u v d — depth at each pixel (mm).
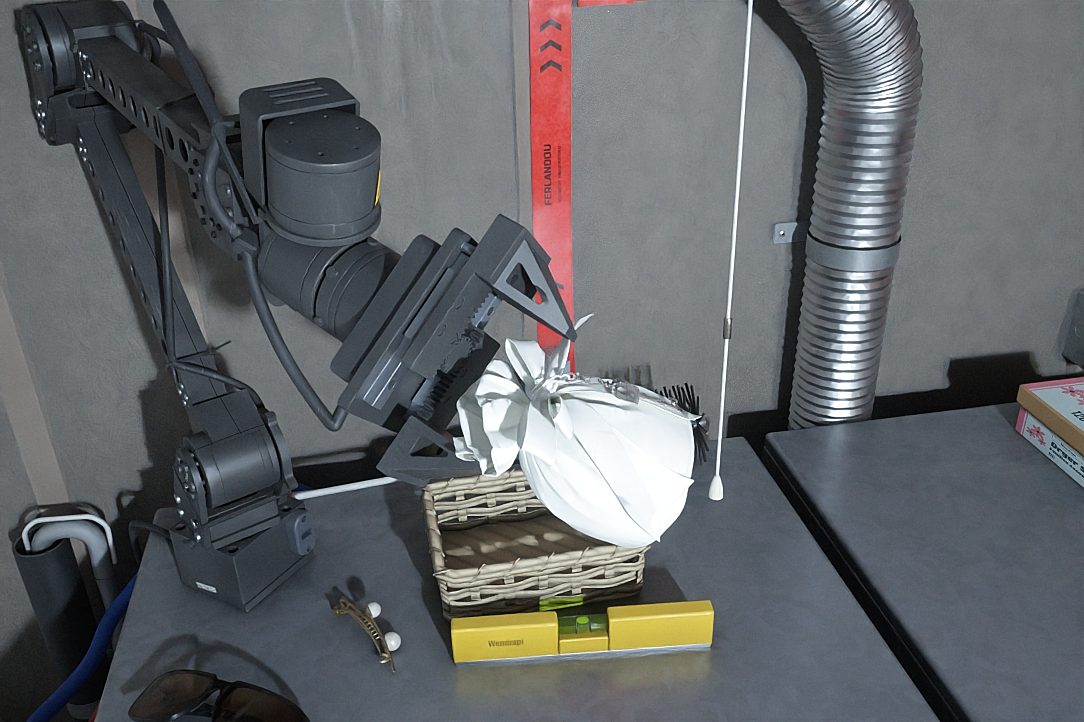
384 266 494
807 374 1192
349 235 492
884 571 932
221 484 827
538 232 1116
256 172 493
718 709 789
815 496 1044
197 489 824
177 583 946
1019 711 778
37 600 1122
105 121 905
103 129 902
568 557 864
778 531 991
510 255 464
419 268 477
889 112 1016
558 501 462
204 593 932
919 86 1018
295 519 927
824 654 839
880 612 913
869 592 932
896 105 1010
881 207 1066
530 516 1007
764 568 941
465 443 467
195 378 859
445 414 514
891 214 1075
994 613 878
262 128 474
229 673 839
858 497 1039
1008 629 859
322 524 1023
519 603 883
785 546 970
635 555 888
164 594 932
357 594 924
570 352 1197
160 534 1010
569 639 837
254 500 892
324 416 521
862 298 1115
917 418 1178
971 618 873
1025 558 943
